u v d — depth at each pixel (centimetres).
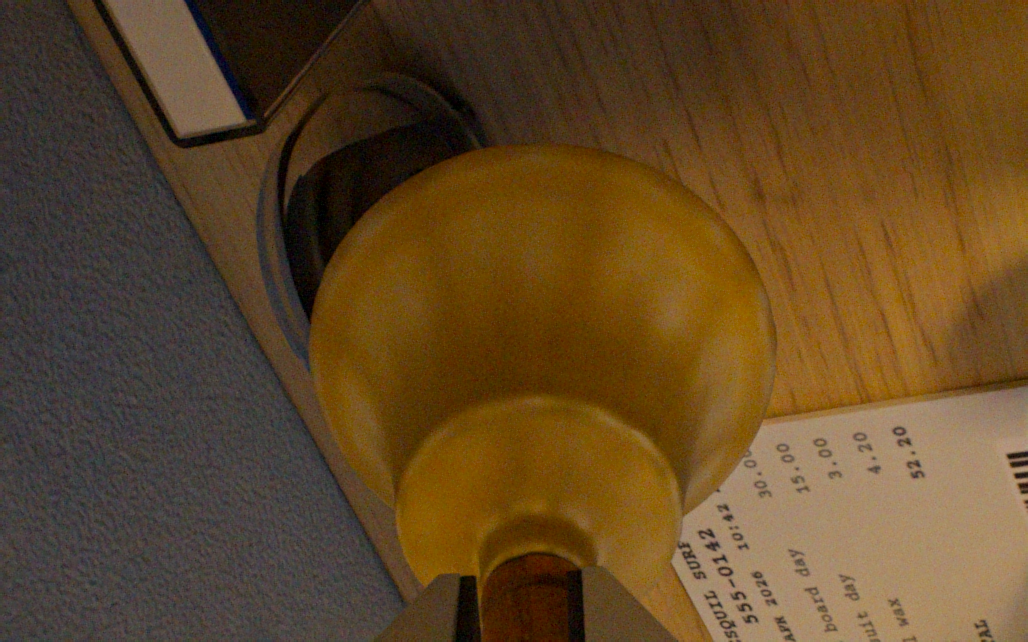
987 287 39.3
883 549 45.6
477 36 39.2
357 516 52.4
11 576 40.4
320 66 41.3
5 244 40.7
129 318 44.3
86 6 42.4
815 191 39.1
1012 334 40.0
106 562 43.2
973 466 42.6
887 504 44.5
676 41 37.6
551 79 39.4
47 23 42.2
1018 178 37.2
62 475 42.0
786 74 37.3
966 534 44.3
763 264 40.9
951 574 45.4
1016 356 40.3
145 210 45.1
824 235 39.8
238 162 44.2
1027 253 38.4
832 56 36.6
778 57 37.1
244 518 48.1
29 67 41.6
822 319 41.5
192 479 46.2
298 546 50.2
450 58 39.9
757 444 44.5
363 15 39.9
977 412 41.5
